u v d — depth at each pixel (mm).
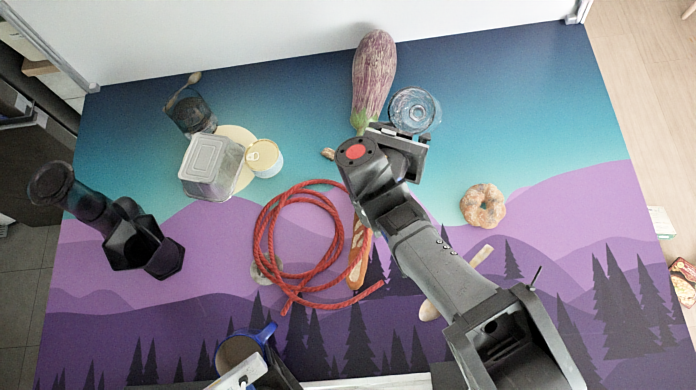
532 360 425
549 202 930
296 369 871
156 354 916
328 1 1003
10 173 1602
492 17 1078
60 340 952
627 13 2165
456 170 983
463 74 1072
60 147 1471
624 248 877
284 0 992
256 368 636
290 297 906
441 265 502
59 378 922
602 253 879
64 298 987
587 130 979
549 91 1026
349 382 822
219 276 961
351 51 1139
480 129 1013
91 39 1053
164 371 901
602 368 805
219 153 1005
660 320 821
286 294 928
